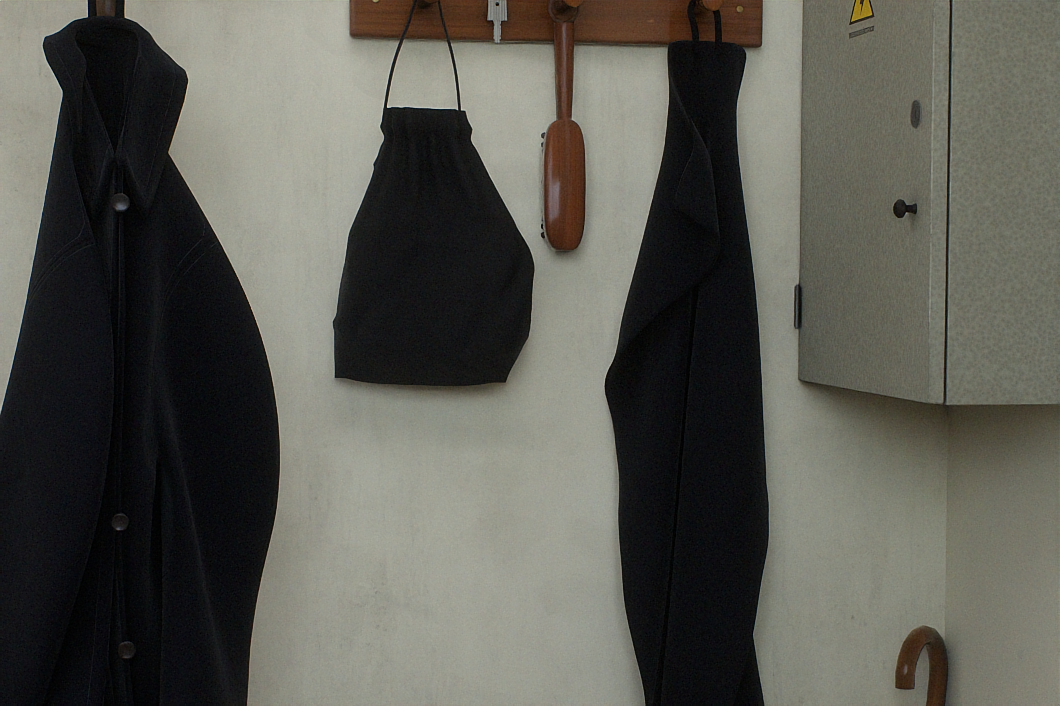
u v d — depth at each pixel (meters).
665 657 2.586
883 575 2.696
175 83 2.150
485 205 2.483
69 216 2.105
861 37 2.415
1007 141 2.218
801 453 2.669
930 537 2.705
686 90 2.542
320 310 2.555
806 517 2.674
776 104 2.643
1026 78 2.218
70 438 2.069
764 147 2.643
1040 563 2.427
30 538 2.097
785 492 2.668
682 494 2.558
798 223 2.655
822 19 2.552
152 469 2.123
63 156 2.119
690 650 2.545
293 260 2.546
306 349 2.554
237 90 2.526
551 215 2.539
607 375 2.572
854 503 2.685
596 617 2.632
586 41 2.578
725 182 2.527
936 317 2.213
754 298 2.541
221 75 2.522
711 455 2.524
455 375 2.499
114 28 2.162
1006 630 2.522
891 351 2.322
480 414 2.595
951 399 2.220
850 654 2.693
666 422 2.540
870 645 2.697
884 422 2.687
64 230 2.105
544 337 2.605
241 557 2.237
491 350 2.477
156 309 2.145
